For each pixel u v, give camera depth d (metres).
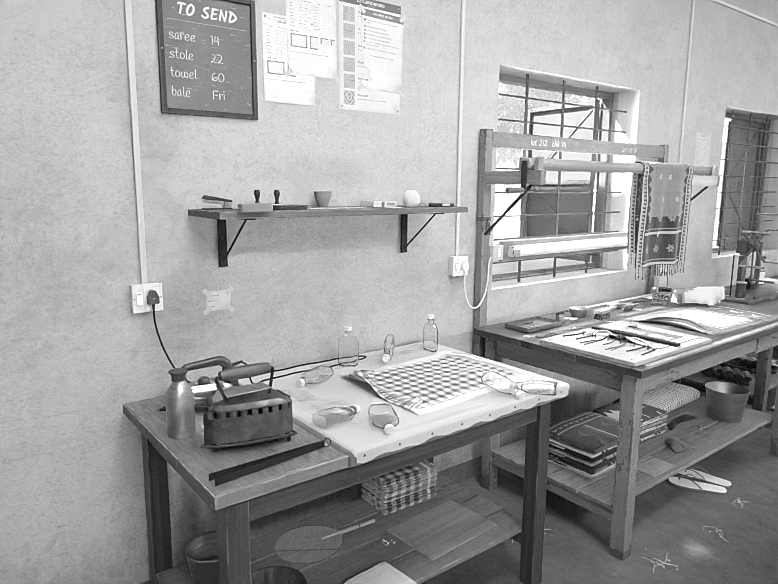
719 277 4.527
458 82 2.701
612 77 3.388
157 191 1.976
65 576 1.964
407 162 2.587
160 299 1.995
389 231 2.578
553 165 2.669
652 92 3.651
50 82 1.753
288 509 2.456
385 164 2.518
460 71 2.688
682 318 2.921
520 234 3.215
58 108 1.774
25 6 1.692
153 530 1.977
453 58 2.665
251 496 1.434
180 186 2.019
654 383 2.424
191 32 1.968
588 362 2.417
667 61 3.705
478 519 2.324
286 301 2.321
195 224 2.067
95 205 1.869
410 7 2.488
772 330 2.949
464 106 2.743
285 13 2.162
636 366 2.296
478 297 2.913
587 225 3.575
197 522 2.220
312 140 2.296
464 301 2.912
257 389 1.638
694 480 3.105
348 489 2.632
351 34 2.335
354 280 2.502
